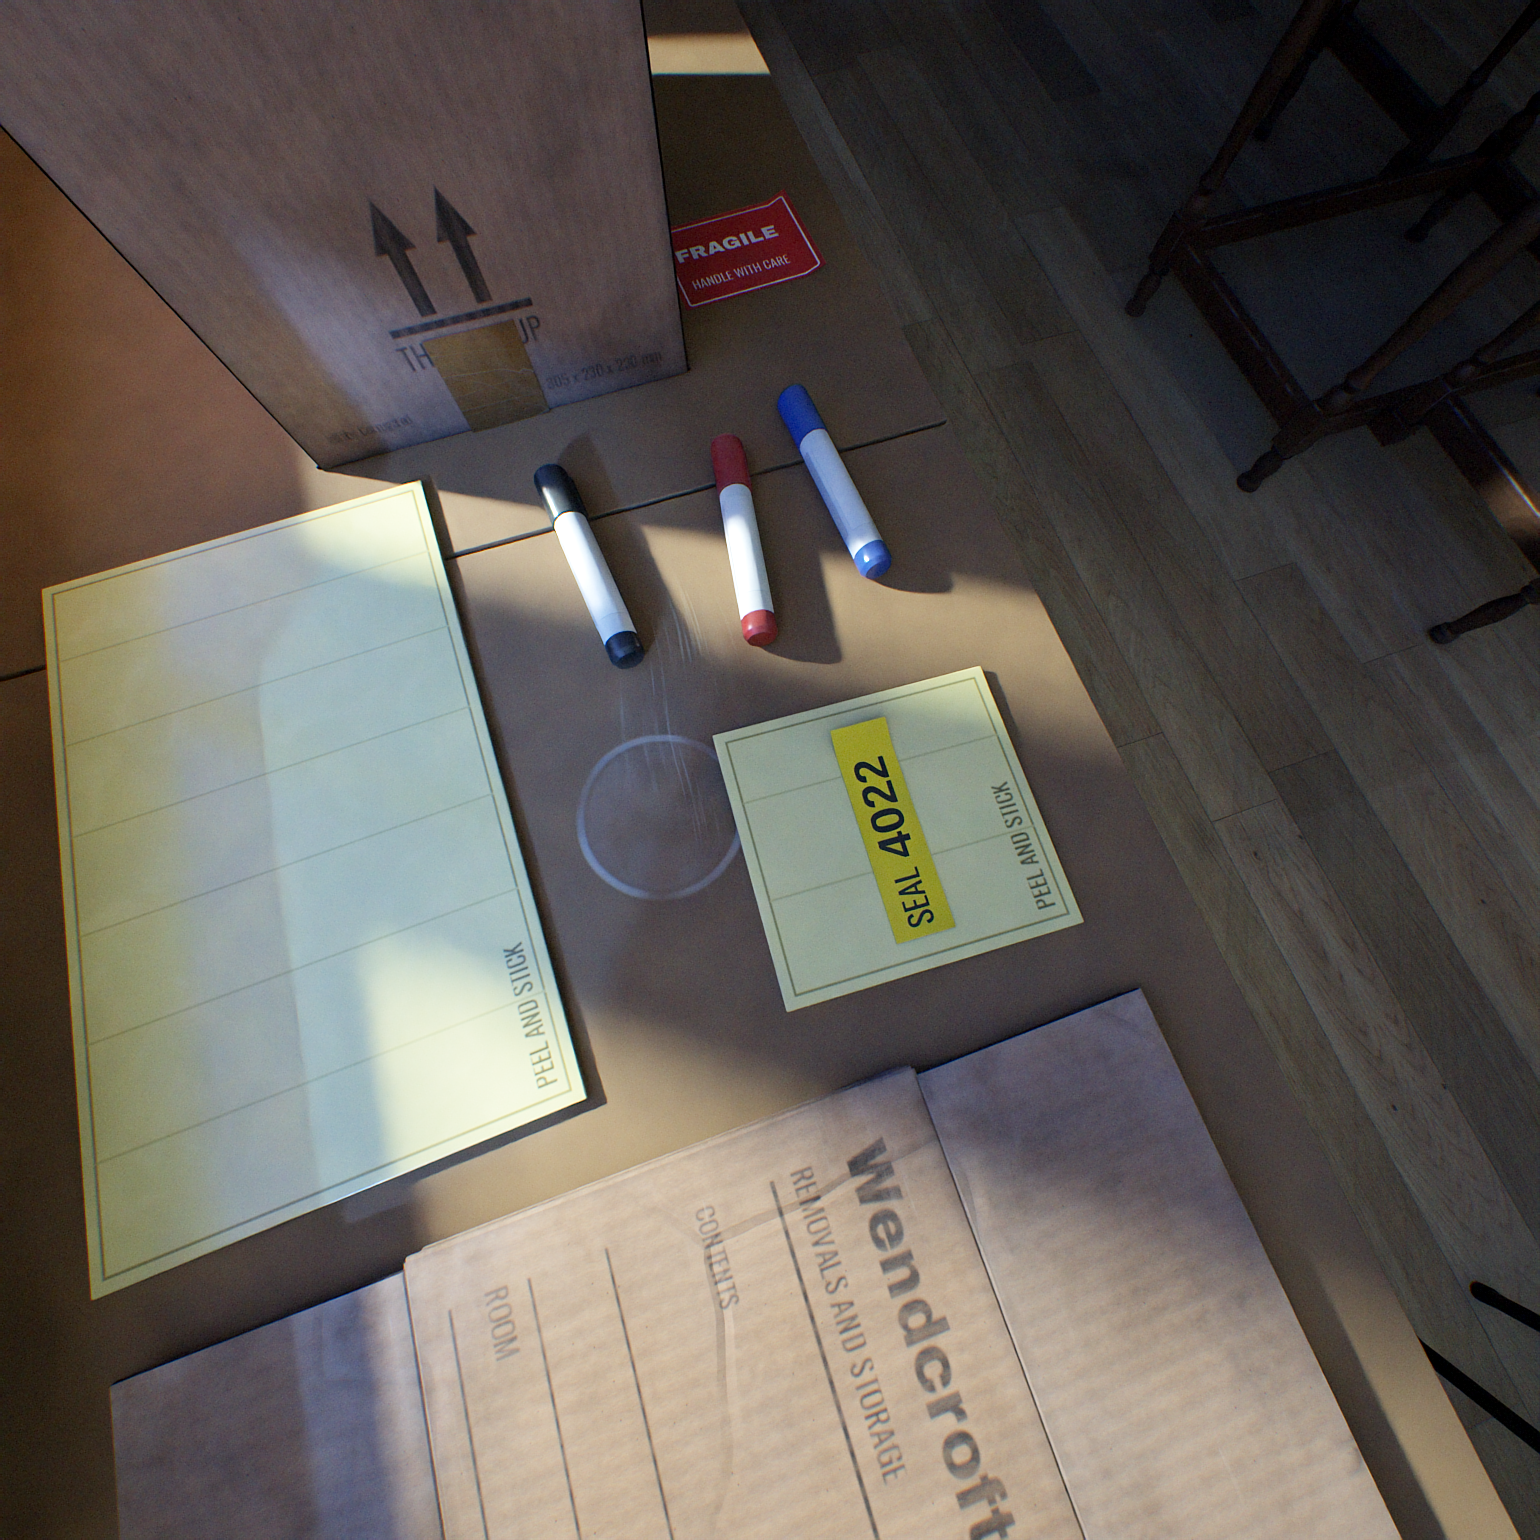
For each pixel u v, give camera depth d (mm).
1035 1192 240
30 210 391
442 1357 223
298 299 263
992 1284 232
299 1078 254
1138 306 1352
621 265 295
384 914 272
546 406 349
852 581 326
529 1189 248
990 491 1240
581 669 310
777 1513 213
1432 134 1239
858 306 378
